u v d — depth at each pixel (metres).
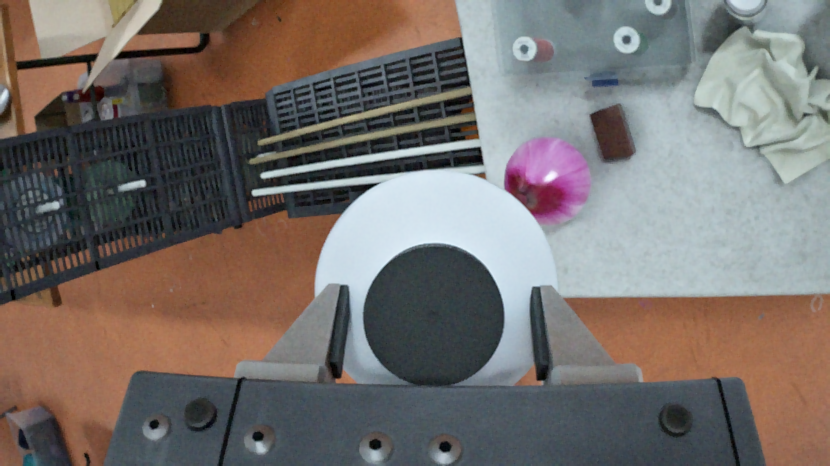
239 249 1.905
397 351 0.126
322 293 0.153
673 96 0.479
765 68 0.425
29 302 1.256
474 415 0.099
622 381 0.124
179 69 1.857
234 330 2.036
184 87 1.863
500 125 0.578
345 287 0.155
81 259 2.604
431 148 0.762
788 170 0.429
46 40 1.335
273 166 1.071
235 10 1.589
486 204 0.159
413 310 0.126
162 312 2.280
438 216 0.154
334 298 0.151
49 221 0.737
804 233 0.442
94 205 0.769
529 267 0.158
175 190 0.890
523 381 1.457
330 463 0.094
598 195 0.543
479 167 0.734
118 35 1.246
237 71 1.710
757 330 1.105
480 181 0.164
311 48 1.540
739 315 1.122
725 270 0.492
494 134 0.584
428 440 0.096
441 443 0.094
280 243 1.792
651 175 0.510
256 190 0.959
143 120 0.835
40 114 2.246
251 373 0.129
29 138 0.676
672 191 0.503
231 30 1.683
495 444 0.095
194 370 2.260
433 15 1.327
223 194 0.983
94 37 1.368
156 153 0.860
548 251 0.164
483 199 0.160
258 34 1.629
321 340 0.140
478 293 0.125
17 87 1.080
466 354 0.126
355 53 1.470
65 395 3.273
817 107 0.391
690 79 0.466
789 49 0.400
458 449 0.094
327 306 0.149
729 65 0.439
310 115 0.992
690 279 0.514
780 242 0.457
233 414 0.100
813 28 0.392
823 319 1.016
